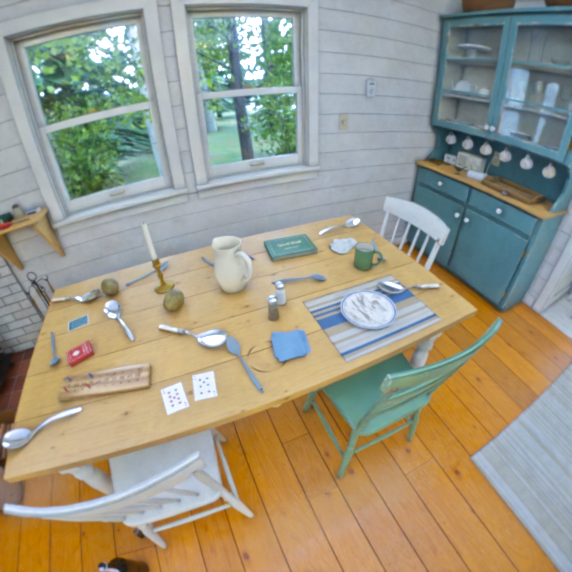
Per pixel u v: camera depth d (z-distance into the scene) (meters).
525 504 0.976
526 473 1.088
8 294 1.551
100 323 0.974
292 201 2.131
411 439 1.302
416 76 1.865
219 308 1.027
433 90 1.988
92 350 0.847
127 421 0.677
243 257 0.977
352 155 2.091
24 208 1.363
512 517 0.950
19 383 1.574
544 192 1.690
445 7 1.571
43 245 1.534
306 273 1.178
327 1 1.354
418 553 0.912
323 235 1.430
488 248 1.930
